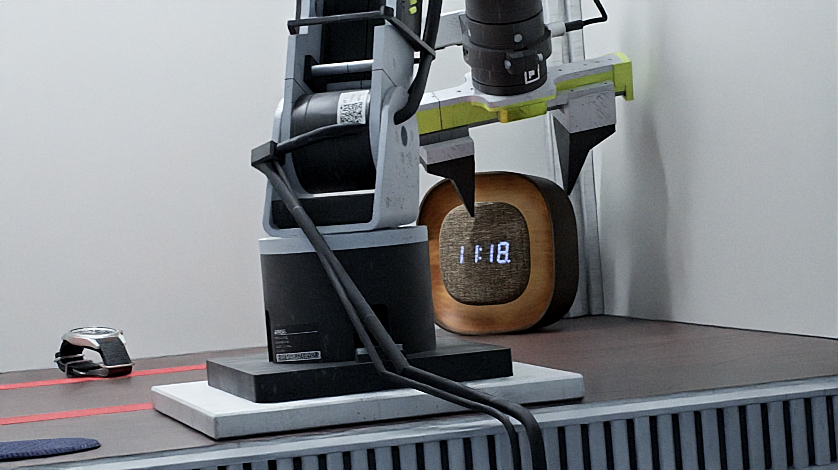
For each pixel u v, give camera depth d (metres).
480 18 1.572
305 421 1.106
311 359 1.173
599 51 1.738
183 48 1.708
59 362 1.592
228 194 1.719
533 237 1.659
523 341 1.571
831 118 1.365
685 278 1.610
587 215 1.770
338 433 1.099
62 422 1.253
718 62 1.521
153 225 1.702
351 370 1.142
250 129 1.723
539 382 1.141
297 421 1.105
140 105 1.699
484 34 1.575
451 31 1.663
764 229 1.472
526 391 1.139
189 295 1.711
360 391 1.143
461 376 1.159
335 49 1.278
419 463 1.082
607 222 1.753
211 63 1.714
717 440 1.123
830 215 1.377
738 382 1.175
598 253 1.773
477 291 1.660
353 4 1.285
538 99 1.597
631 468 1.113
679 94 1.591
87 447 1.099
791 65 1.412
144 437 1.140
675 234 1.621
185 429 1.163
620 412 1.108
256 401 1.131
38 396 1.439
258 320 1.726
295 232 1.185
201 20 1.712
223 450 1.079
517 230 1.641
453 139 1.613
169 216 1.706
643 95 1.657
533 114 1.599
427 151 1.599
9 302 1.672
